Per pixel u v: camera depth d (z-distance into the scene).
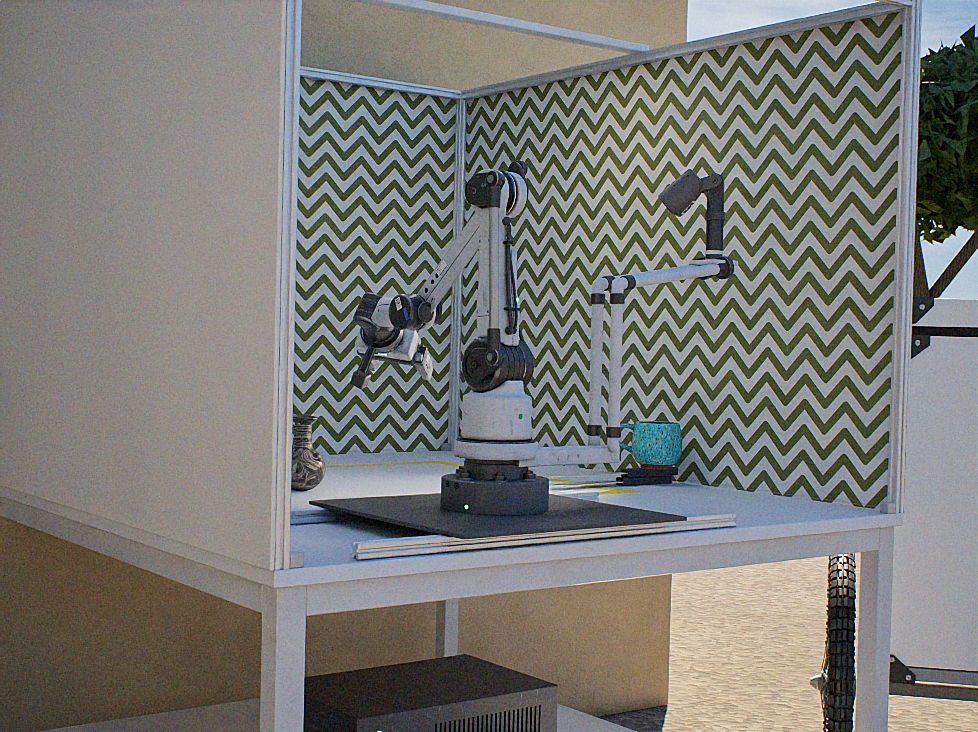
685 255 2.746
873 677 2.321
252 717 2.866
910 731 3.732
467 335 3.329
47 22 2.229
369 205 3.203
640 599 3.863
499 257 2.007
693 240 2.728
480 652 3.561
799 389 2.513
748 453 2.611
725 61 2.663
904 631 2.670
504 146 3.216
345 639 3.336
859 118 2.410
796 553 2.189
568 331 3.030
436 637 3.341
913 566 2.664
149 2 1.907
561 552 1.886
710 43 2.674
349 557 1.732
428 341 3.315
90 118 2.079
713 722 3.772
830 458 2.456
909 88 2.304
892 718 3.857
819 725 3.768
